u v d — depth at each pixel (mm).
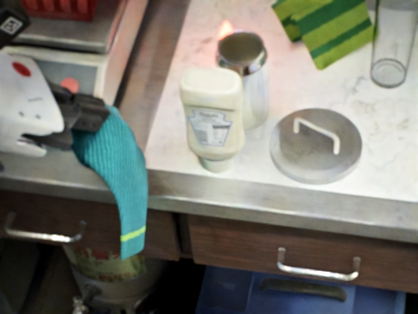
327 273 1104
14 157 1083
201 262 1191
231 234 1119
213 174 1067
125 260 1538
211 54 1176
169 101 1131
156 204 1066
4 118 775
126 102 1131
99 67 1061
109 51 1073
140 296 1660
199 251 1167
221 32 1129
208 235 1130
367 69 1160
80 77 1062
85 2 1078
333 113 1101
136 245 1022
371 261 1120
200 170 1070
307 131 1084
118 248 1195
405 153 1083
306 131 1084
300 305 1542
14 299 1871
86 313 1606
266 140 1095
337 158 1061
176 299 1745
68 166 1075
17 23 705
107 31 1057
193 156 1082
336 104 1127
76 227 1166
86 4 1076
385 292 1554
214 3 1229
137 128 1108
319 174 1049
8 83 797
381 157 1080
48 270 1783
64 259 1797
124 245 993
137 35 1197
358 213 1036
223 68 1011
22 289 1910
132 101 1132
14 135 794
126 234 992
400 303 1545
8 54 832
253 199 1047
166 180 1063
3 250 1786
